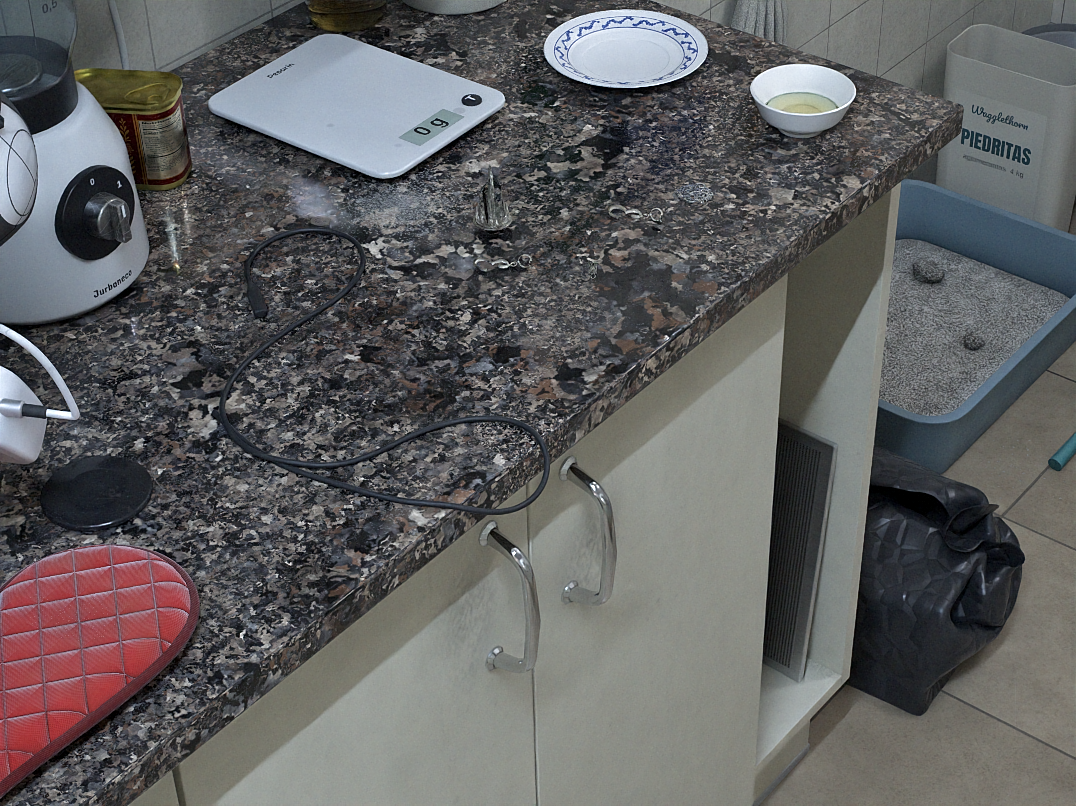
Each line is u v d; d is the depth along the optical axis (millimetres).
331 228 1611
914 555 2374
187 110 1770
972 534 2396
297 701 1334
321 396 1434
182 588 1244
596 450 1529
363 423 1408
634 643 1713
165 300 1535
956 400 2799
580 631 1624
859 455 2023
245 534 1317
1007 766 2321
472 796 1584
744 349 1665
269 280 1554
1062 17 3447
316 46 1822
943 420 2627
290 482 1359
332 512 1333
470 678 1509
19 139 1107
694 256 1567
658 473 1627
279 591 1273
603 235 1594
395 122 1708
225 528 1323
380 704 1420
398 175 1648
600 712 1711
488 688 1537
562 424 1405
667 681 1797
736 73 1801
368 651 1381
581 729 1695
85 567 1254
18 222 1119
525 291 1534
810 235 1601
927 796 2288
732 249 1573
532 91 1783
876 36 2959
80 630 1210
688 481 1676
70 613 1222
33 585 1242
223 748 1287
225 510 1337
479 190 1652
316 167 1687
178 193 1659
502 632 1521
